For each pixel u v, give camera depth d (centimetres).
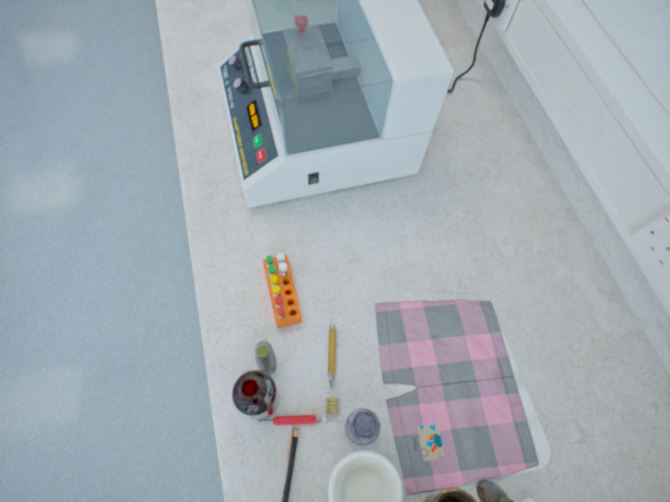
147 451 146.7
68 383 155.3
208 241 81.1
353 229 83.1
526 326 75.9
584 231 84.4
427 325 75.0
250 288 77.4
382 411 69.2
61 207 185.8
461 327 74.9
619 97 64.3
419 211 85.2
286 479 63.9
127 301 168.9
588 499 64.8
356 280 78.6
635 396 71.3
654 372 73.1
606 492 65.2
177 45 102.8
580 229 84.6
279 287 72.1
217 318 74.9
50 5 239.7
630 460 67.2
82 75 218.4
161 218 184.9
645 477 66.3
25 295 168.7
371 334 74.5
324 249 81.1
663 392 71.8
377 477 64.1
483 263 80.8
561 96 75.2
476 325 75.1
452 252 81.6
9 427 148.6
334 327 73.9
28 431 148.3
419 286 78.5
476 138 93.5
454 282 79.0
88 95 212.9
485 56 104.3
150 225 183.3
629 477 66.2
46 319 164.9
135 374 157.3
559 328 75.9
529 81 82.2
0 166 193.8
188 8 108.5
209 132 92.1
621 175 66.5
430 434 67.4
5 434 147.7
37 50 224.8
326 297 77.1
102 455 145.8
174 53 101.7
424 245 82.1
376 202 85.8
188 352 161.2
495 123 95.4
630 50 68.0
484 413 69.0
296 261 79.9
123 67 221.5
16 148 198.2
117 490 141.6
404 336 74.0
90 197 188.3
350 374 71.5
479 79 101.0
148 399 153.8
